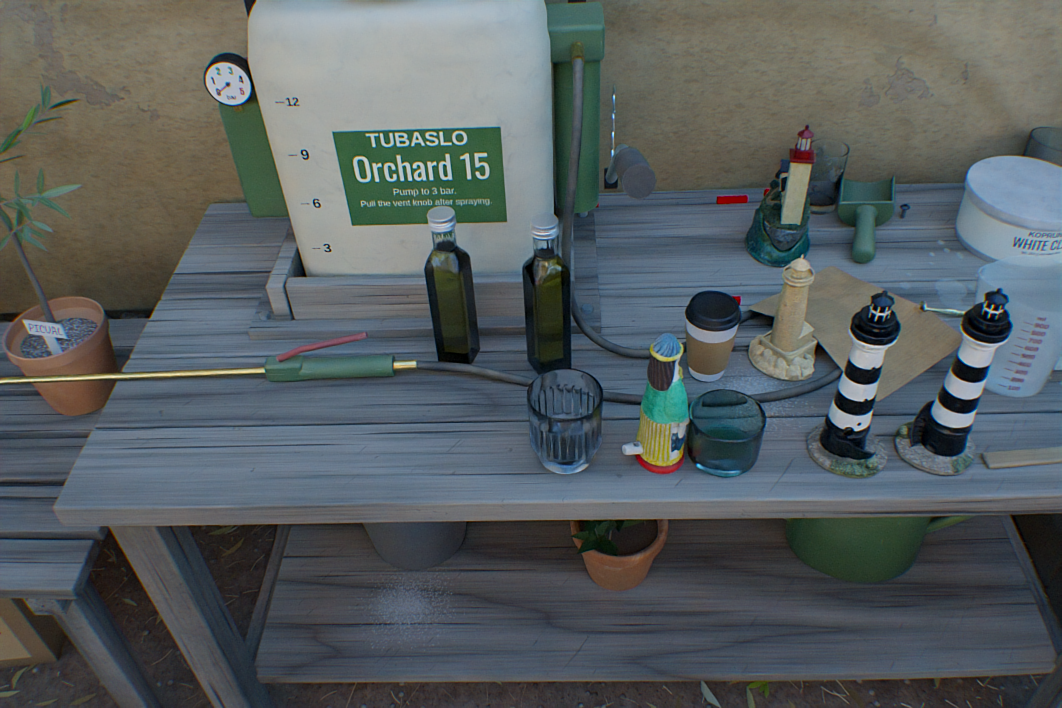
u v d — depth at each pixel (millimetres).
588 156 1181
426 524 1451
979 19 1267
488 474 1024
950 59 1311
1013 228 1222
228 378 1168
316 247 1185
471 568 1554
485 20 978
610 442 1052
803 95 1357
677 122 1391
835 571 1490
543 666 1412
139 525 1035
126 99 1382
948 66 1318
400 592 1526
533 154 1096
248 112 1124
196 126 1413
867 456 994
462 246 1165
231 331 1240
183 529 1164
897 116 1376
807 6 1266
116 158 1453
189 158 1452
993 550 1531
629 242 1355
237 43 1320
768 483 996
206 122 1408
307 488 1022
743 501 982
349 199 1119
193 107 1391
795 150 1181
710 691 1602
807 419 1065
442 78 1011
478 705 1608
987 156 1418
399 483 1021
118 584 1837
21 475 1359
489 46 993
